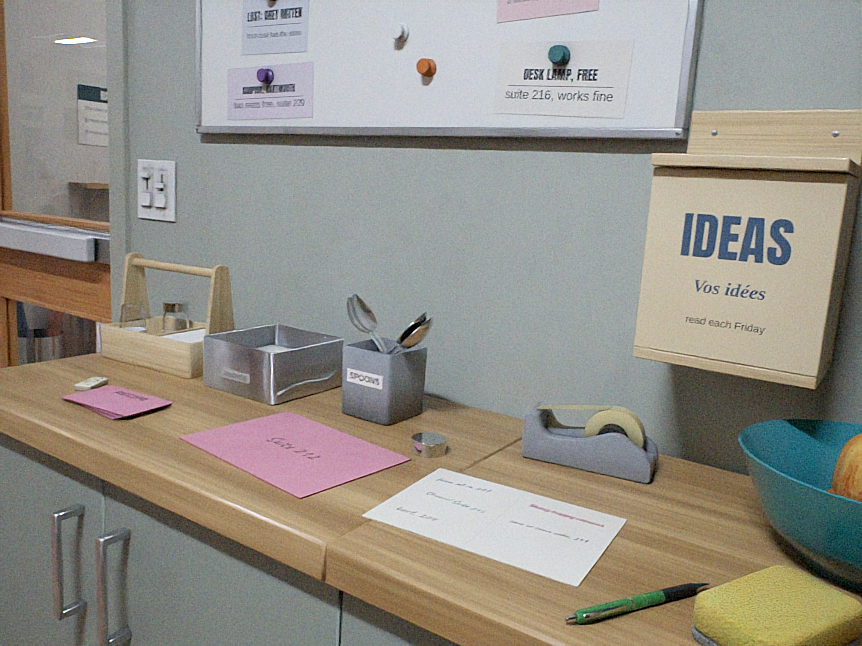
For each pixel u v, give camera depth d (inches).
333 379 42.84
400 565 23.39
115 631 34.44
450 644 23.13
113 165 57.58
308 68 44.76
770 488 23.87
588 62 34.81
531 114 36.75
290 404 39.55
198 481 28.87
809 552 23.48
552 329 38.19
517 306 39.21
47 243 69.01
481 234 39.97
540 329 38.59
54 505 36.38
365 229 44.52
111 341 46.40
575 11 34.87
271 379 38.79
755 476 24.77
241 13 47.50
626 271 35.61
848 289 30.35
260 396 39.34
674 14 32.39
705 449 34.41
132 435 33.45
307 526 25.66
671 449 35.33
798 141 30.12
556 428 34.65
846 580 23.33
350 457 32.19
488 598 21.80
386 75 41.55
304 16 44.47
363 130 42.72
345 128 43.47
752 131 31.06
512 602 21.67
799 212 26.32
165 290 56.37
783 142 30.44
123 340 45.78
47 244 69.03
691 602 22.27
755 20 31.19
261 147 48.77
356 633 25.44
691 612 21.72
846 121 29.09
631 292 35.58
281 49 45.82
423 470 31.42
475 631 21.34
